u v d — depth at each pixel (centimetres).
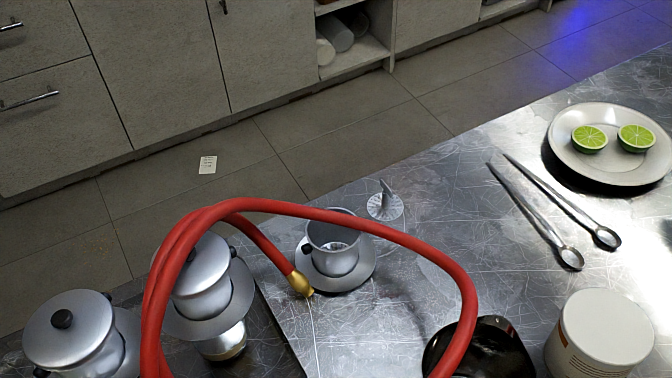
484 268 65.4
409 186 74.1
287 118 215.8
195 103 193.0
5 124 164.9
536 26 250.0
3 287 170.1
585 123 79.6
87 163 187.5
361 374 57.6
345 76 227.6
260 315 62.1
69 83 166.2
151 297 44.5
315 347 59.7
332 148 204.2
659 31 244.1
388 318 61.6
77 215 187.5
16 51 153.0
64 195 193.6
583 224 69.1
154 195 192.2
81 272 172.6
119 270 172.6
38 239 181.5
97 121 179.0
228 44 184.1
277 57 197.4
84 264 174.5
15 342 61.4
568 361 52.8
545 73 228.2
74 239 181.0
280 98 218.1
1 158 171.3
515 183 73.8
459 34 245.1
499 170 75.4
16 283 170.8
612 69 88.6
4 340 61.6
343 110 217.7
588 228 68.7
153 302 44.3
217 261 48.3
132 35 166.0
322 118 215.1
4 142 168.4
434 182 74.4
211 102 196.1
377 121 212.9
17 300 166.9
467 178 74.7
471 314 47.8
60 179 193.0
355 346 59.6
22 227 185.0
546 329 60.2
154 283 45.7
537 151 77.5
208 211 49.4
